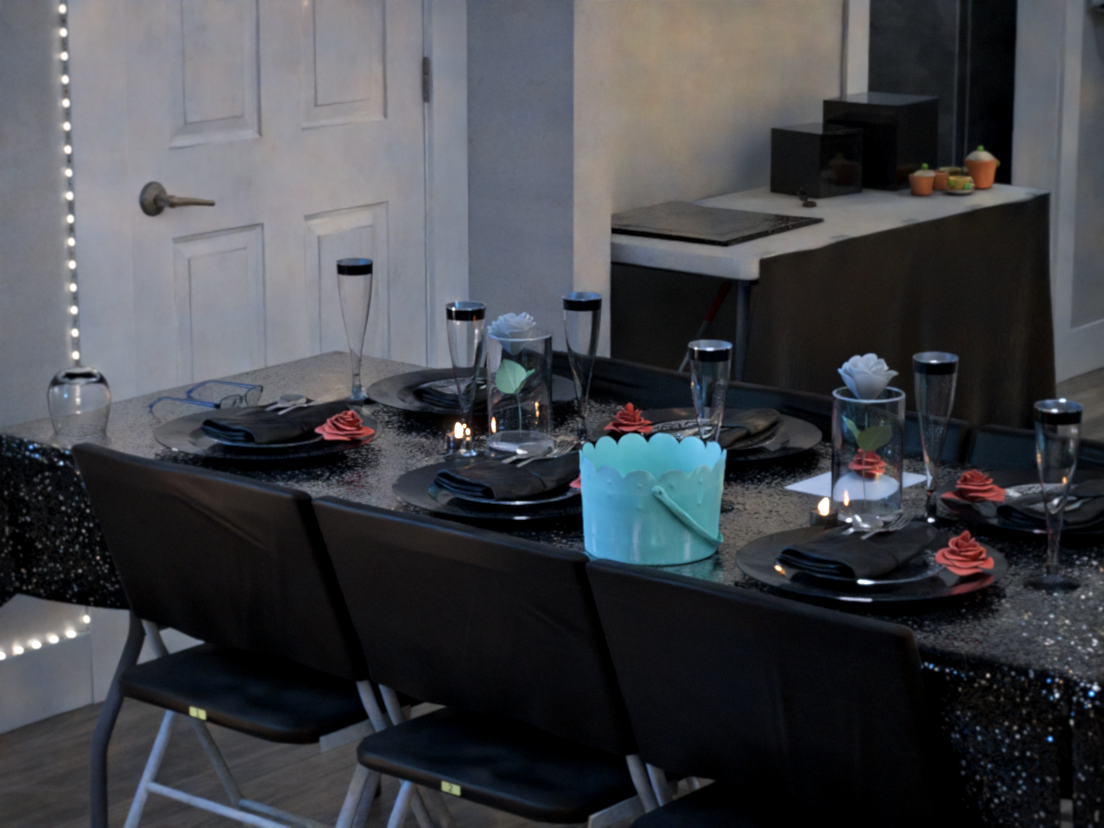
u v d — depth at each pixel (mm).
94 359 5117
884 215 6167
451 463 3903
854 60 6894
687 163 6456
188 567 3886
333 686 3953
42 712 5148
